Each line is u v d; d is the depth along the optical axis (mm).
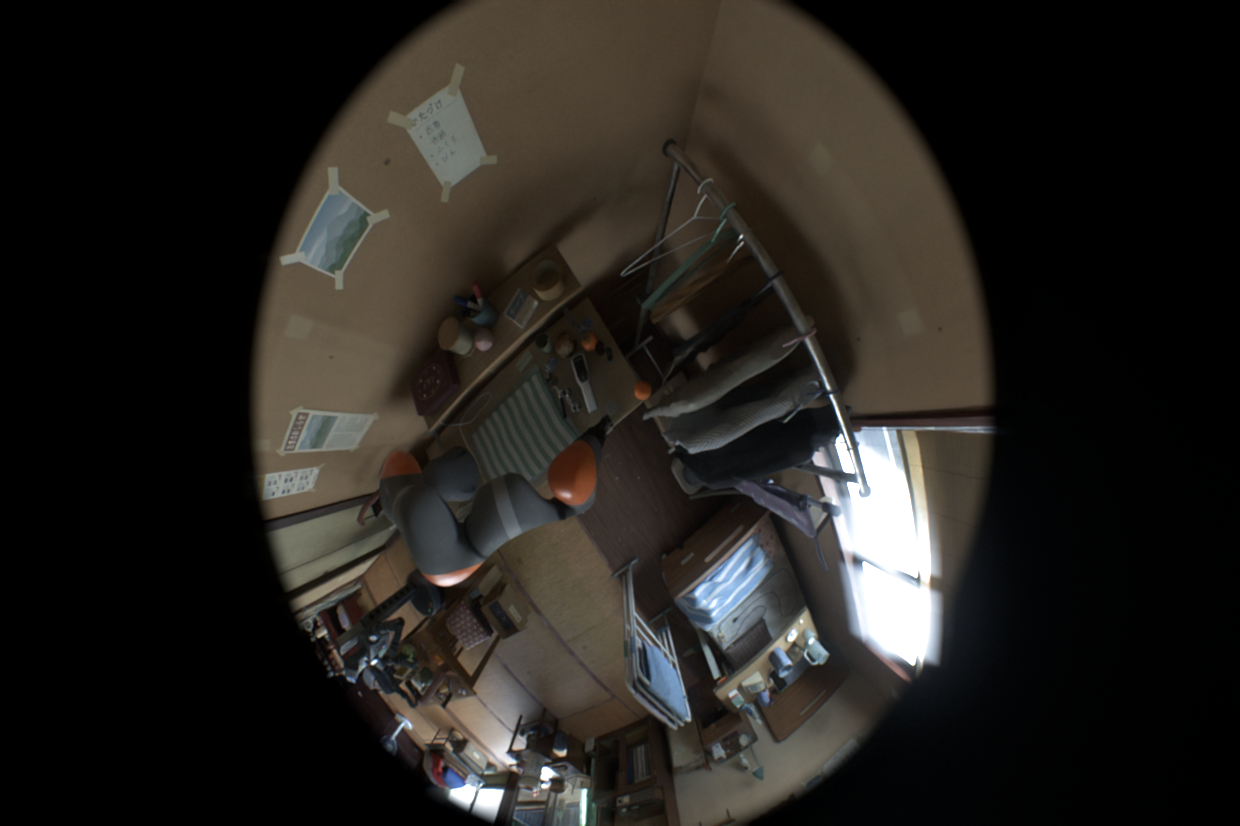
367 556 1329
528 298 582
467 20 95
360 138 115
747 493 815
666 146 337
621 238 829
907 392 313
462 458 871
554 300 605
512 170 355
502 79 196
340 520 657
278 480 233
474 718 1458
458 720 1433
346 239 190
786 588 1296
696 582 1103
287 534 322
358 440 510
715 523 1424
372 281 286
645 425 1755
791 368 716
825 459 781
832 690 849
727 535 1235
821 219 355
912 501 362
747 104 320
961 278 122
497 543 424
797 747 692
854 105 149
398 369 505
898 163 144
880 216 227
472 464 904
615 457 1735
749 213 536
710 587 1163
